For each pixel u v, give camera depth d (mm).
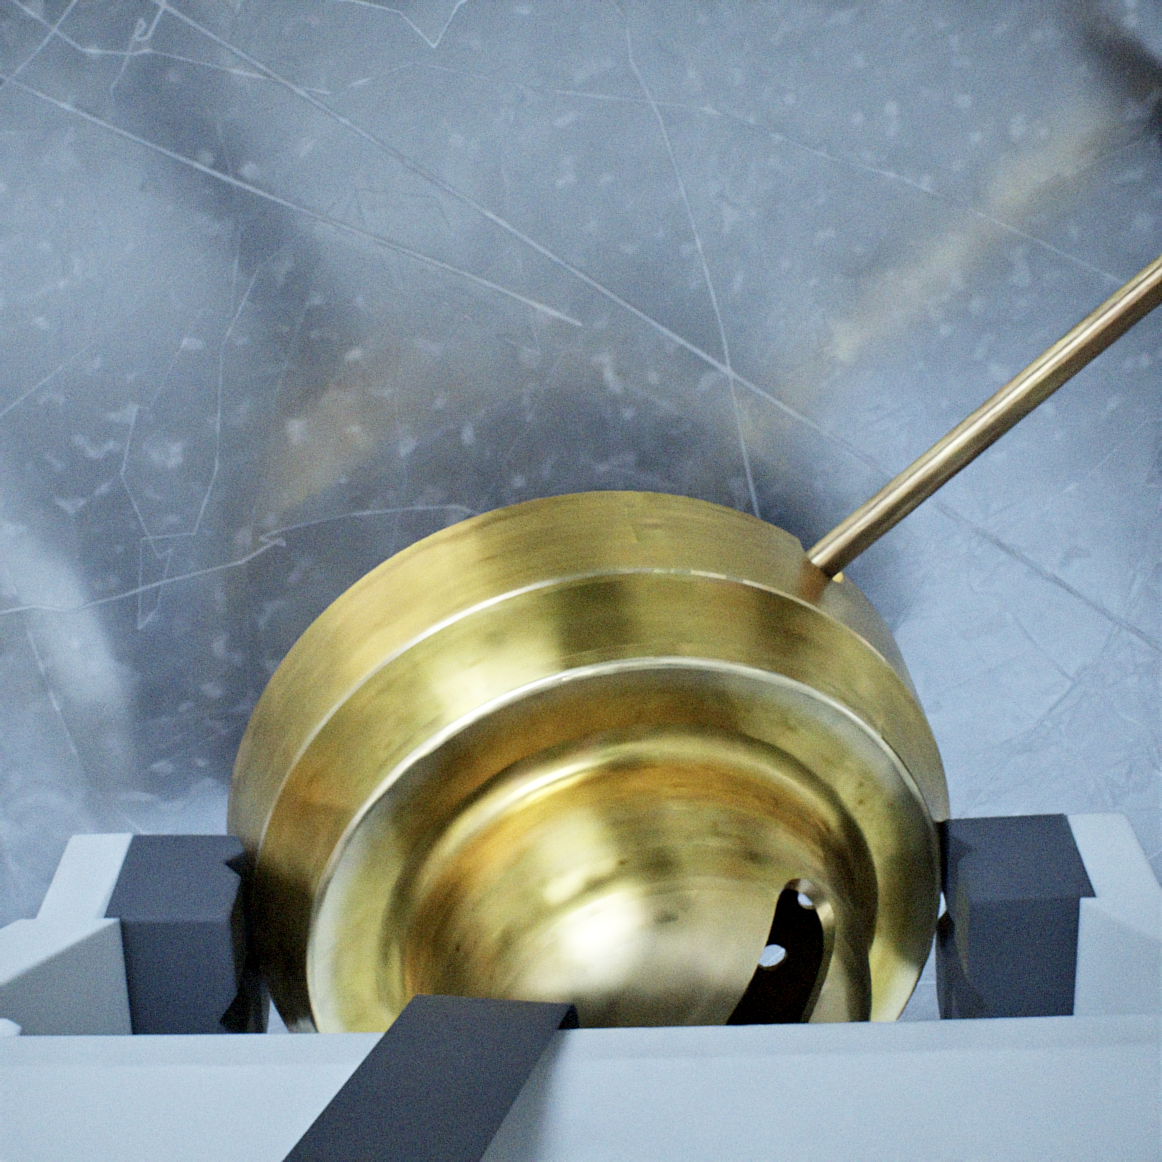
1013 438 214
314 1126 133
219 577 206
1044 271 208
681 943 175
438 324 199
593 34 191
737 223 200
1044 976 188
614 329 202
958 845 196
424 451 204
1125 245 208
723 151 197
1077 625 225
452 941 182
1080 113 202
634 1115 143
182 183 190
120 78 185
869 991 185
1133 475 219
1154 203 207
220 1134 142
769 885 179
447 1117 134
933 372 210
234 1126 143
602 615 186
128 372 196
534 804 184
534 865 180
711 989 175
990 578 221
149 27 184
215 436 200
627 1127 142
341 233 194
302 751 190
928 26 196
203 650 208
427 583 192
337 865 186
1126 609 225
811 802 191
